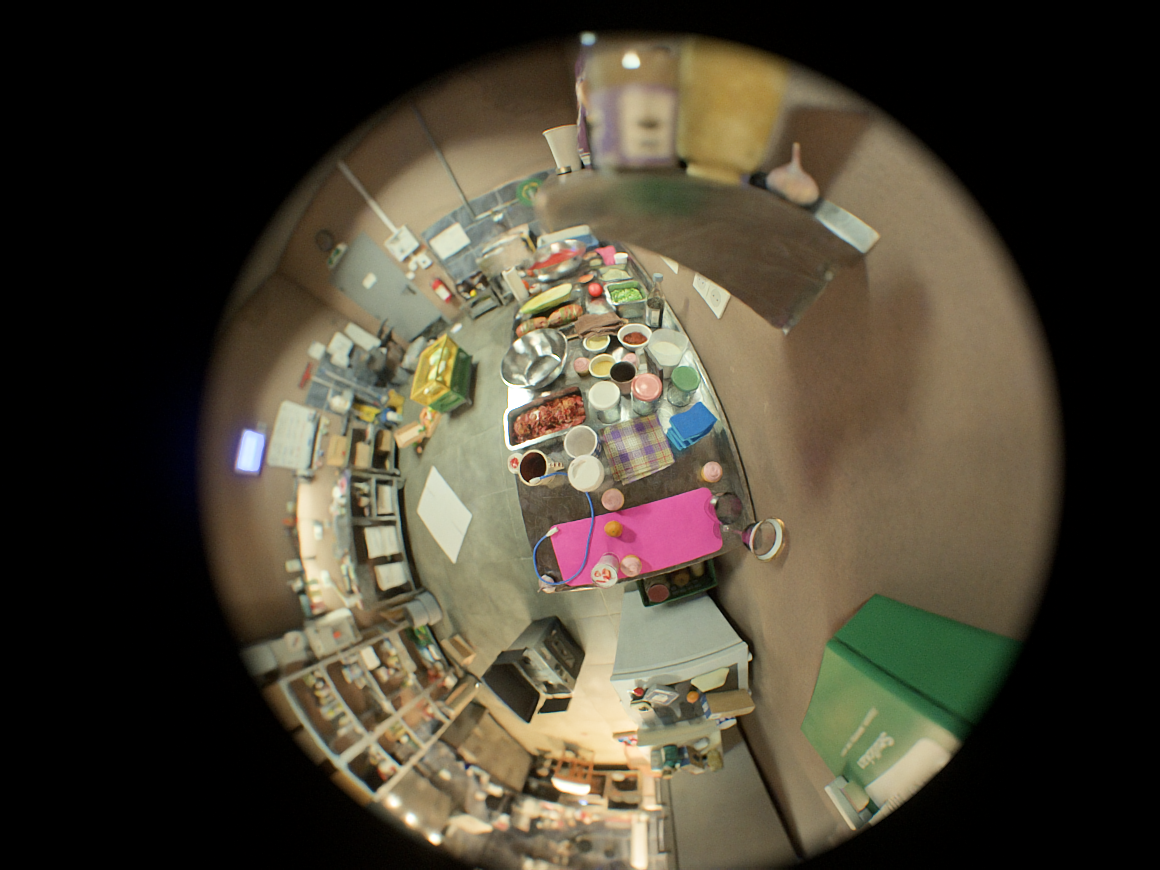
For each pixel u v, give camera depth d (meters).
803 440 0.288
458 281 1.338
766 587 0.478
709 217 0.067
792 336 0.228
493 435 1.557
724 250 0.112
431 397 1.269
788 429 0.324
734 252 0.113
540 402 0.608
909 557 0.073
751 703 0.333
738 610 0.714
